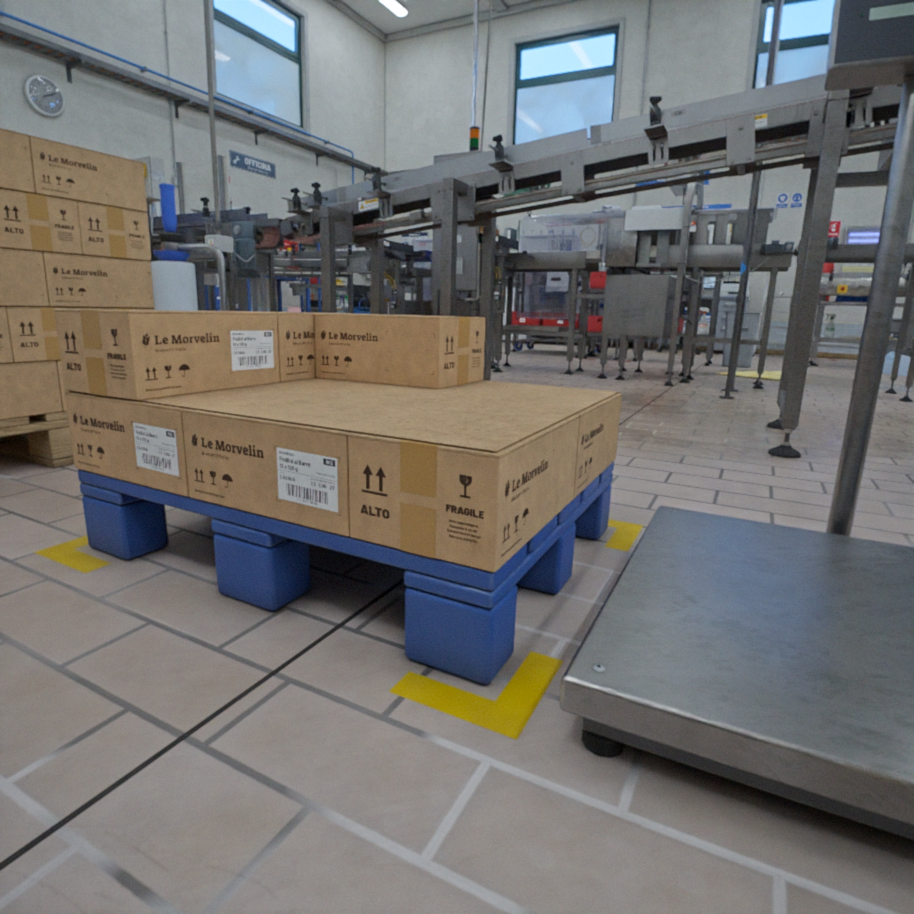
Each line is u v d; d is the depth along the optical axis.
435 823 0.486
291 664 0.702
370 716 0.615
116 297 1.591
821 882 0.437
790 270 7.538
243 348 1.029
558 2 8.130
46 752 0.546
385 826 0.481
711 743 0.491
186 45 6.427
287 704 0.630
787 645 0.607
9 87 4.988
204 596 0.861
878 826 0.459
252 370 1.055
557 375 4.228
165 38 6.197
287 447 0.734
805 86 1.829
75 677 0.661
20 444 1.662
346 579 0.930
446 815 0.494
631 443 2.000
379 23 9.060
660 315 3.842
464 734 0.592
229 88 7.103
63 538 1.056
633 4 7.744
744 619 0.660
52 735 0.569
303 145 8.079
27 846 0.448
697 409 2.807
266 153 7.668
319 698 0.641
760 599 0.708
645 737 0.520
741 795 0.521
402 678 0.681
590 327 5.961
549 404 0.929
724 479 1.577
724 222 3.603
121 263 1.591
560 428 0.778
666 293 3.797
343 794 0.513
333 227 2.661
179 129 6.506
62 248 1.449
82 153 1.458
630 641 0.610
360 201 2.683
